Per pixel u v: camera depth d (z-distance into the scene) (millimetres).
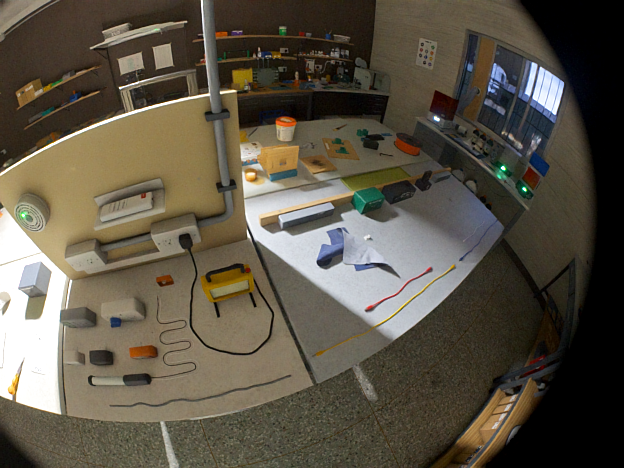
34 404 203
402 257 605
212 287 464
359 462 513
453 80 1515
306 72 2627
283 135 1125
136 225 517
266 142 1144
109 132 338
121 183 423
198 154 449
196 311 531
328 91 2365
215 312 531
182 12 1585
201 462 567
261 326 504
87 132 316
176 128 391
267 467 562
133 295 553
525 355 528
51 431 406
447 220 712
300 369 420
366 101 2646
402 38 1885
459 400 596
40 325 402
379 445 568
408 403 719
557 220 622
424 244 635
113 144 358
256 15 1879
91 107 1970
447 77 1576
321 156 1022
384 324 461
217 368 424
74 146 320
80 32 1249
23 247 623
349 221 725
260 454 626
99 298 532
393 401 757
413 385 795
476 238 628
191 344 465
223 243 682
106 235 500
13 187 287
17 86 1176
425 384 775
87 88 1782
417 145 1071
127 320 483
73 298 516
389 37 2075
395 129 2786
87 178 378
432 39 1473
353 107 2962
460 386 668
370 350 417
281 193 835
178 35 1809
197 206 547
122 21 1412
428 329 1038
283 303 531
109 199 432
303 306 520
